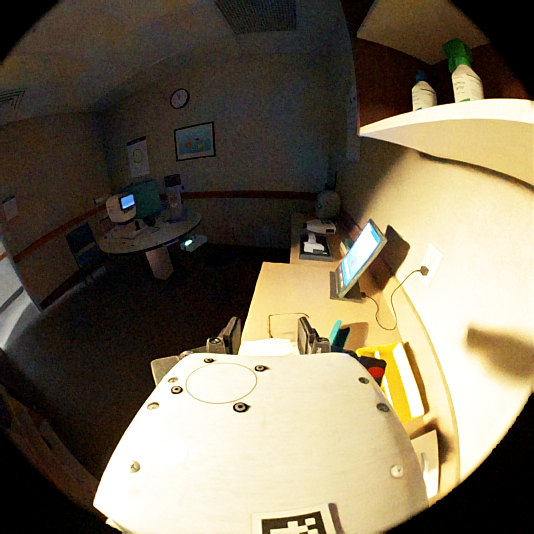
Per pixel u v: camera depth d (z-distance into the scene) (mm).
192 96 1657
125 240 1320
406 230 481
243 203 2260
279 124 1706
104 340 1163
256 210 2272
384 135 259
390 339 406
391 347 358
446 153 194
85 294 1670
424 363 255
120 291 1807
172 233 1529
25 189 889
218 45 1037
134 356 1100
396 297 484
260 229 2391
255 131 1795
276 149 1858
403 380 272
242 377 62
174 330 1402
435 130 116
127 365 1008
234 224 2425
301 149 1800
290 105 1569
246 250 2580
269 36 915
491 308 108
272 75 1411
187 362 74
